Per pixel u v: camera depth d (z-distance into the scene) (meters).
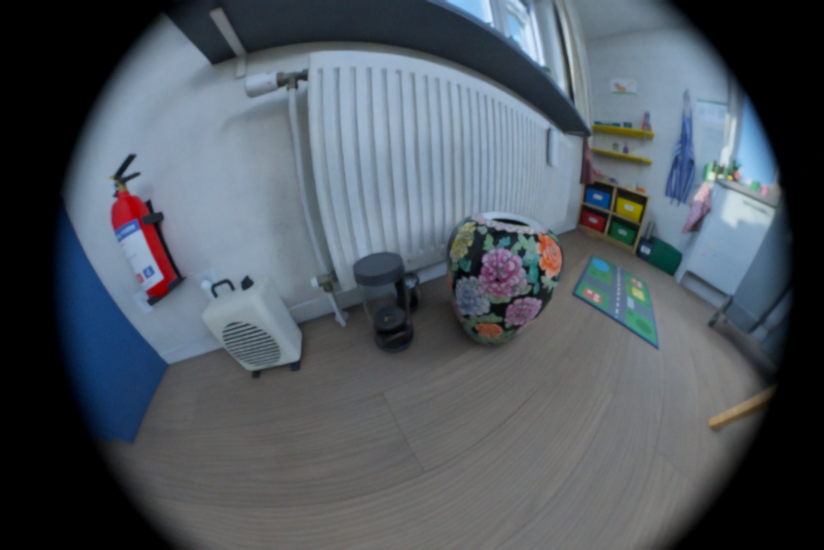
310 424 0.228
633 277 0.557
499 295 0.265
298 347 0.363
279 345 0.299
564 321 0.430
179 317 0.203
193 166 0.126
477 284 0.282
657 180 0.507
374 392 0.315
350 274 0.386
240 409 0.196
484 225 0.285
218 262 0.271
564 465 0.120
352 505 0.104
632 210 0.755
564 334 0.389
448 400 0.296
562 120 0.543
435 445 0.215
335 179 0.277
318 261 0.407
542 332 0.413
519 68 0.255
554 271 0.238
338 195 0.295
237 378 0.265
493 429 0.228
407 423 0.256
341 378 0.339
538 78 0.275
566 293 0.543
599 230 1.156
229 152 0.180
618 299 0.445
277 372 0.321
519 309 0.267
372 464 0.179
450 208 0.433
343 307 0.549
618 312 0.389
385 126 0.269
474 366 0.361
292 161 0.292
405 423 0.256
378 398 0.303
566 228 1.235
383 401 0.298
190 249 0.198
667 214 0.519
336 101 0.196
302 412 0.247
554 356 0.339
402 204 0.370
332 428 0.231
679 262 0.418
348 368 0.364
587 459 0.108
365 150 0.275
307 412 0.250
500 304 0.273
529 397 0.268
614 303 0.433
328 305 0.518
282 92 0.175
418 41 0.193
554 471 0.119
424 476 0.163
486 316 0.303
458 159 0.374
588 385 0.240
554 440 0.171
